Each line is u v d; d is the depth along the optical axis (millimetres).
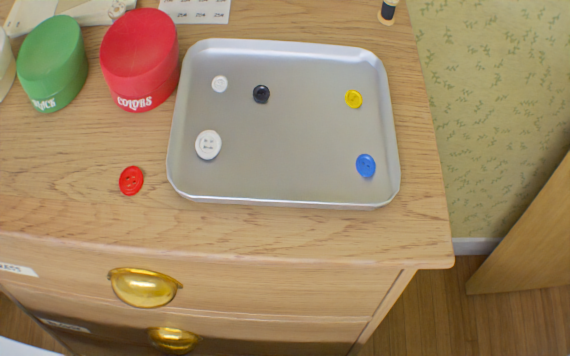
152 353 776
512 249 1080
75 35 433
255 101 458
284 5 535
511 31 713
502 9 679
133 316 603
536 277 1258
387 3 507
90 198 400
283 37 508
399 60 504
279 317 569
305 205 398
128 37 433
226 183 413
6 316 1203
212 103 454
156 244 384
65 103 445
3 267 441
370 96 471
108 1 510
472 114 898
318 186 417
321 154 433
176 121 430
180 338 634
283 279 470
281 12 528
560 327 1285
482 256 1410
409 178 430
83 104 451
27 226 380
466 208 1201
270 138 438
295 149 434
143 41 431
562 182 827
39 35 435
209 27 510
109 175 413
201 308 553
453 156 1016
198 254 383
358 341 660
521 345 1261
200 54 480
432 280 1366
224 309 552
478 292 1321
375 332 1283
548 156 998
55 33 437
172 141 417
